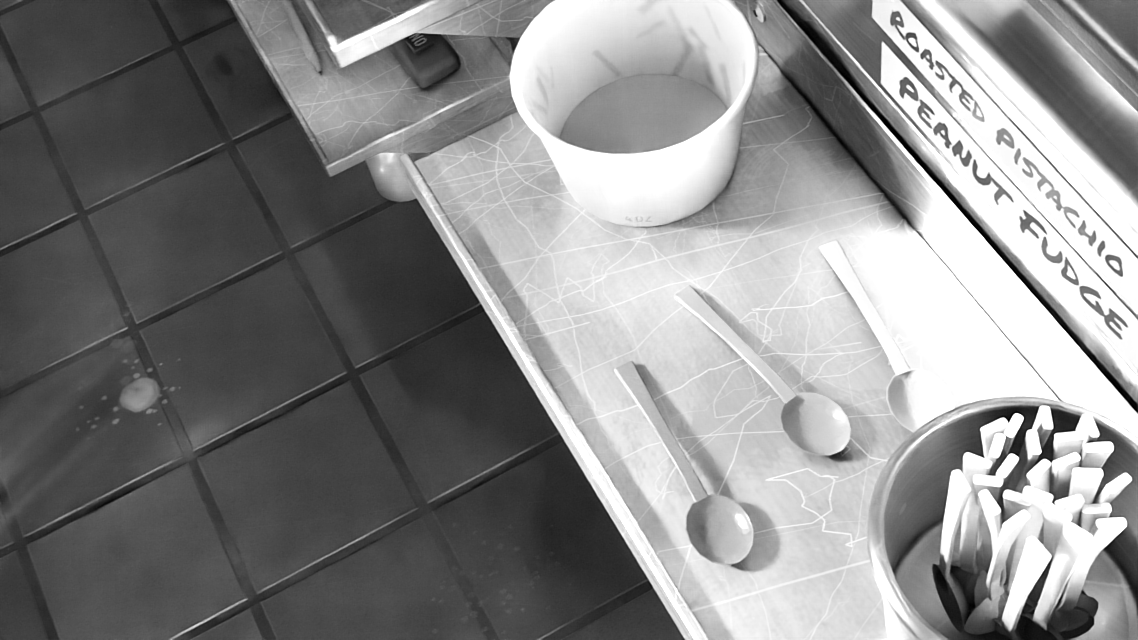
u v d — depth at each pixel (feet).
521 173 1.852
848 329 1.681
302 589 4.453
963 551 1.377
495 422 4.651
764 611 1.529
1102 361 1.513
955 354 1.648
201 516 4.620
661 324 1.716
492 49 3.393
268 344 4.909
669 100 1.852
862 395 1.637
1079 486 1.256
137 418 4.831
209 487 4.672
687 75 1.859
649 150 1.817
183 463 4.728
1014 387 1.618
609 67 1.860
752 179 1.802
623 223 1.789
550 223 1.808
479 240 1.809
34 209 5.327
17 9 5.845
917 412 1.615
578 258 1.777
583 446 1.628
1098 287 1.431
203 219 5.208
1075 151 1.373
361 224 5.107
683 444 1.636
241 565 4.523
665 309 1.726
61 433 4.841
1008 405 1.408
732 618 1.529
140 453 4.764
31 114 5.564
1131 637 1.466
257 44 3.467
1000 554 1.302
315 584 4.456
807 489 1.590
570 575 4.363
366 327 4.892
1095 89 1.399
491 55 3.384
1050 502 1.244
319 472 4.644
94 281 5.132
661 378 1.681
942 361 1.645
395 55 3.382
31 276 5.178
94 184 5.351
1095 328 1.480
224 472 4.689
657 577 1.542
